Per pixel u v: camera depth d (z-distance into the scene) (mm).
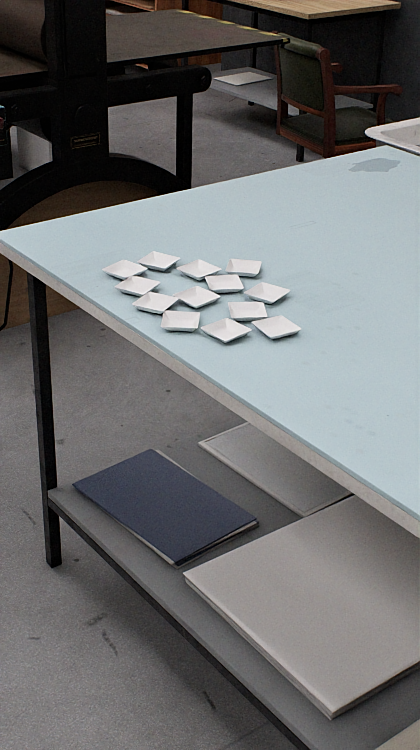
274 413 1581
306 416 1575
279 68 4643
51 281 2044
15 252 2144
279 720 1904
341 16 5385
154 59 3689
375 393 1641
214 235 2225
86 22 3352
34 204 3509
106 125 3560
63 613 2463
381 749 1799
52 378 3461
